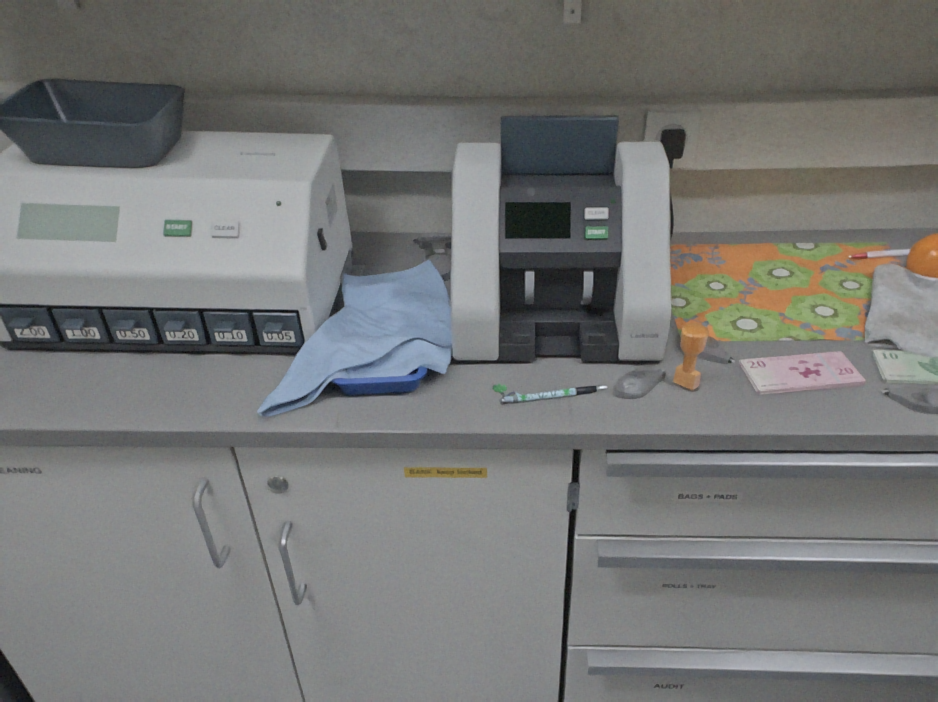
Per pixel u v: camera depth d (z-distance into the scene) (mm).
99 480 1070
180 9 1220
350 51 1248
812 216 1406
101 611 1241
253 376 1084
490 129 1270
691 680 1343
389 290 1220
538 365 1105
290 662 1324
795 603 1214
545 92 1280
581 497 1082
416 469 1052
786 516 1099
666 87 1275
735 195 1382
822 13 1214
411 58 1252
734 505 1088
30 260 1049
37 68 1278
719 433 990
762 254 1347
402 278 1291
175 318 1083
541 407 1031
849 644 1273
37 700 1388
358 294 1201
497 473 1056
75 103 1176
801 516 1099
